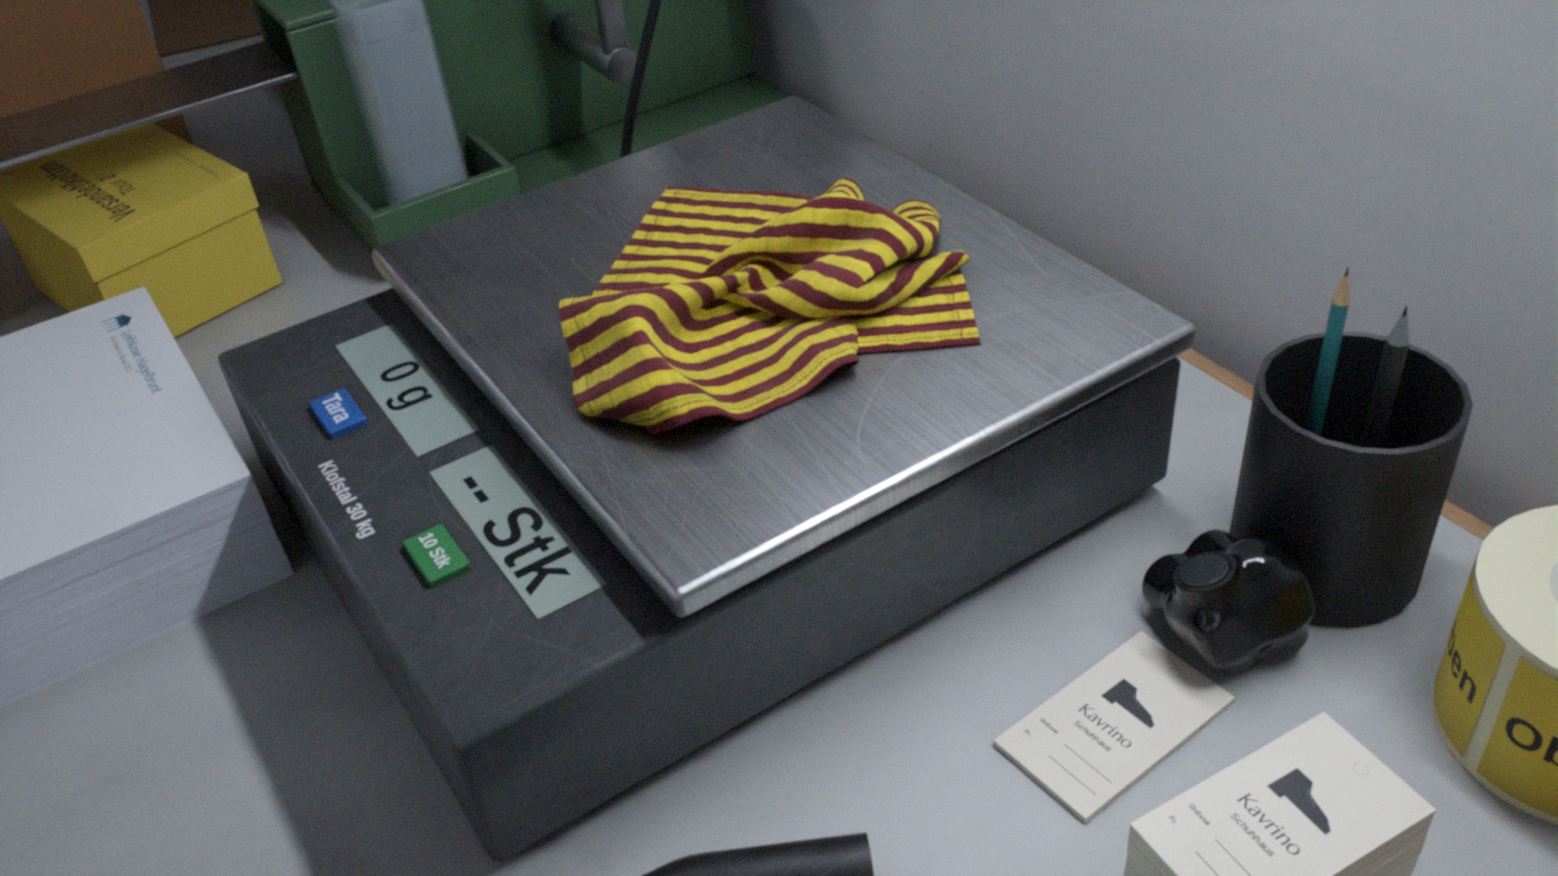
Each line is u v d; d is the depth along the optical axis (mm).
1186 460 686
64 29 952
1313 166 662
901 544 563
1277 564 556
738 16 1005
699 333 617
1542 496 628
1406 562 572
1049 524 619
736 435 561
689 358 600
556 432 572
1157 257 783
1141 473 643
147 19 1288
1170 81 719
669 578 499
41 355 723
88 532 606
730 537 513
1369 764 477
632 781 539
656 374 558
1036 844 520
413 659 507
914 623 613
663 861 527
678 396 554
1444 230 615
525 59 926
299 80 855
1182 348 599
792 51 1033
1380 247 648
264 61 868
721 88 1024
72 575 604
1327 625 594
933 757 555
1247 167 698
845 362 579
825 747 563
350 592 567
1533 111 556
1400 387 593
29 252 866
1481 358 626
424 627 519
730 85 1027
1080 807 527
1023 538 613
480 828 507
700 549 509
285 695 609
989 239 665
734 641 532
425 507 574
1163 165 748
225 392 797
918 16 881
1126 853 514
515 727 486
